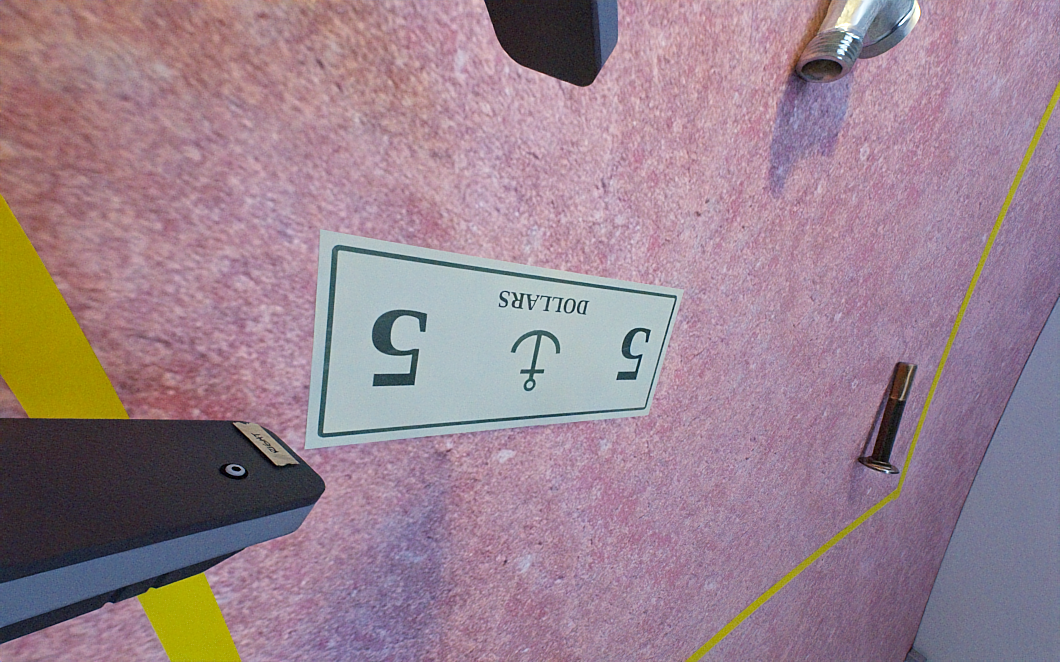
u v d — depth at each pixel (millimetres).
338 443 129
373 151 111
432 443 148
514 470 173
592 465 198
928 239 310
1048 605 611
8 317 89
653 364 198
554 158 139
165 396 105
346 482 135
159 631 121
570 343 167
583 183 148
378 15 104
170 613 121
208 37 91
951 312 381
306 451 126
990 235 364
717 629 333
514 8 69
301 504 64
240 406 113
